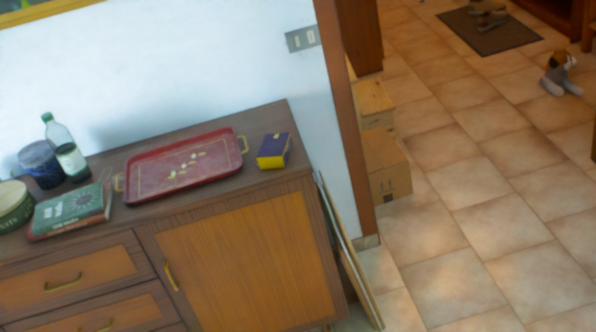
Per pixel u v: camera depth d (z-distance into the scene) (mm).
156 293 1785
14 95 1801
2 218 1650
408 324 2150
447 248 2413
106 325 1814
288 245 1786
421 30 4139
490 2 4055
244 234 1723
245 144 1764
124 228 1612
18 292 1666
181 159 1802
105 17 1725
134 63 1824
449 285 2256
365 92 3153
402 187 2695
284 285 1882
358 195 2322
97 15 1717
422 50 3888
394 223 2600
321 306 1979
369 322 2194
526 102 3145
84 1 1665
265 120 1893
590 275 2157
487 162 2807
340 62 1968
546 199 2523
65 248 1615
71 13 1698
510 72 3430
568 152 2742
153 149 1850
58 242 1595
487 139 2955
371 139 2807
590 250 2250
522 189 2604
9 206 1656
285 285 1883
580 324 2003
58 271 1654
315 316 2001
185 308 1848
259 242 1754
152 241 1666
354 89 2892
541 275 2203
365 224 2420
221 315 1899
